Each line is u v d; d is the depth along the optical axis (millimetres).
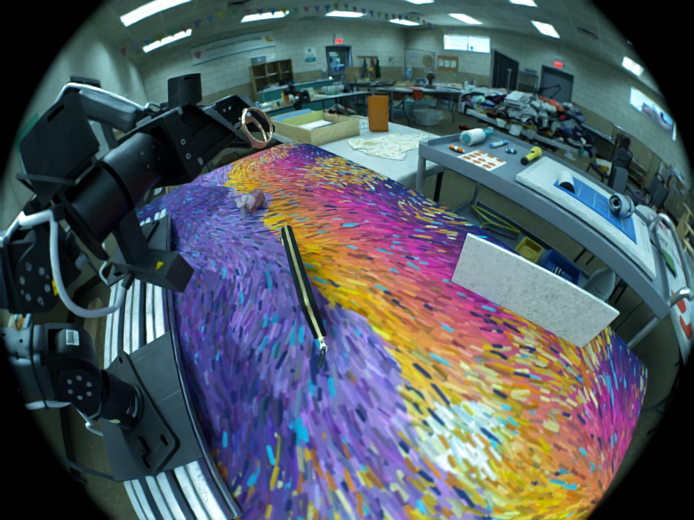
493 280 296
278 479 174
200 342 303
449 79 6421
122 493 338
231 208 578
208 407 232
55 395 63
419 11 3823
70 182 75
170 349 245
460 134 671
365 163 808
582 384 189
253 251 443
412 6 3463
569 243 1440
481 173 468
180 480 129
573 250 1379
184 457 148
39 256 59
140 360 228
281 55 5093
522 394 211
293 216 517
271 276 392
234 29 3833
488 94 1629
